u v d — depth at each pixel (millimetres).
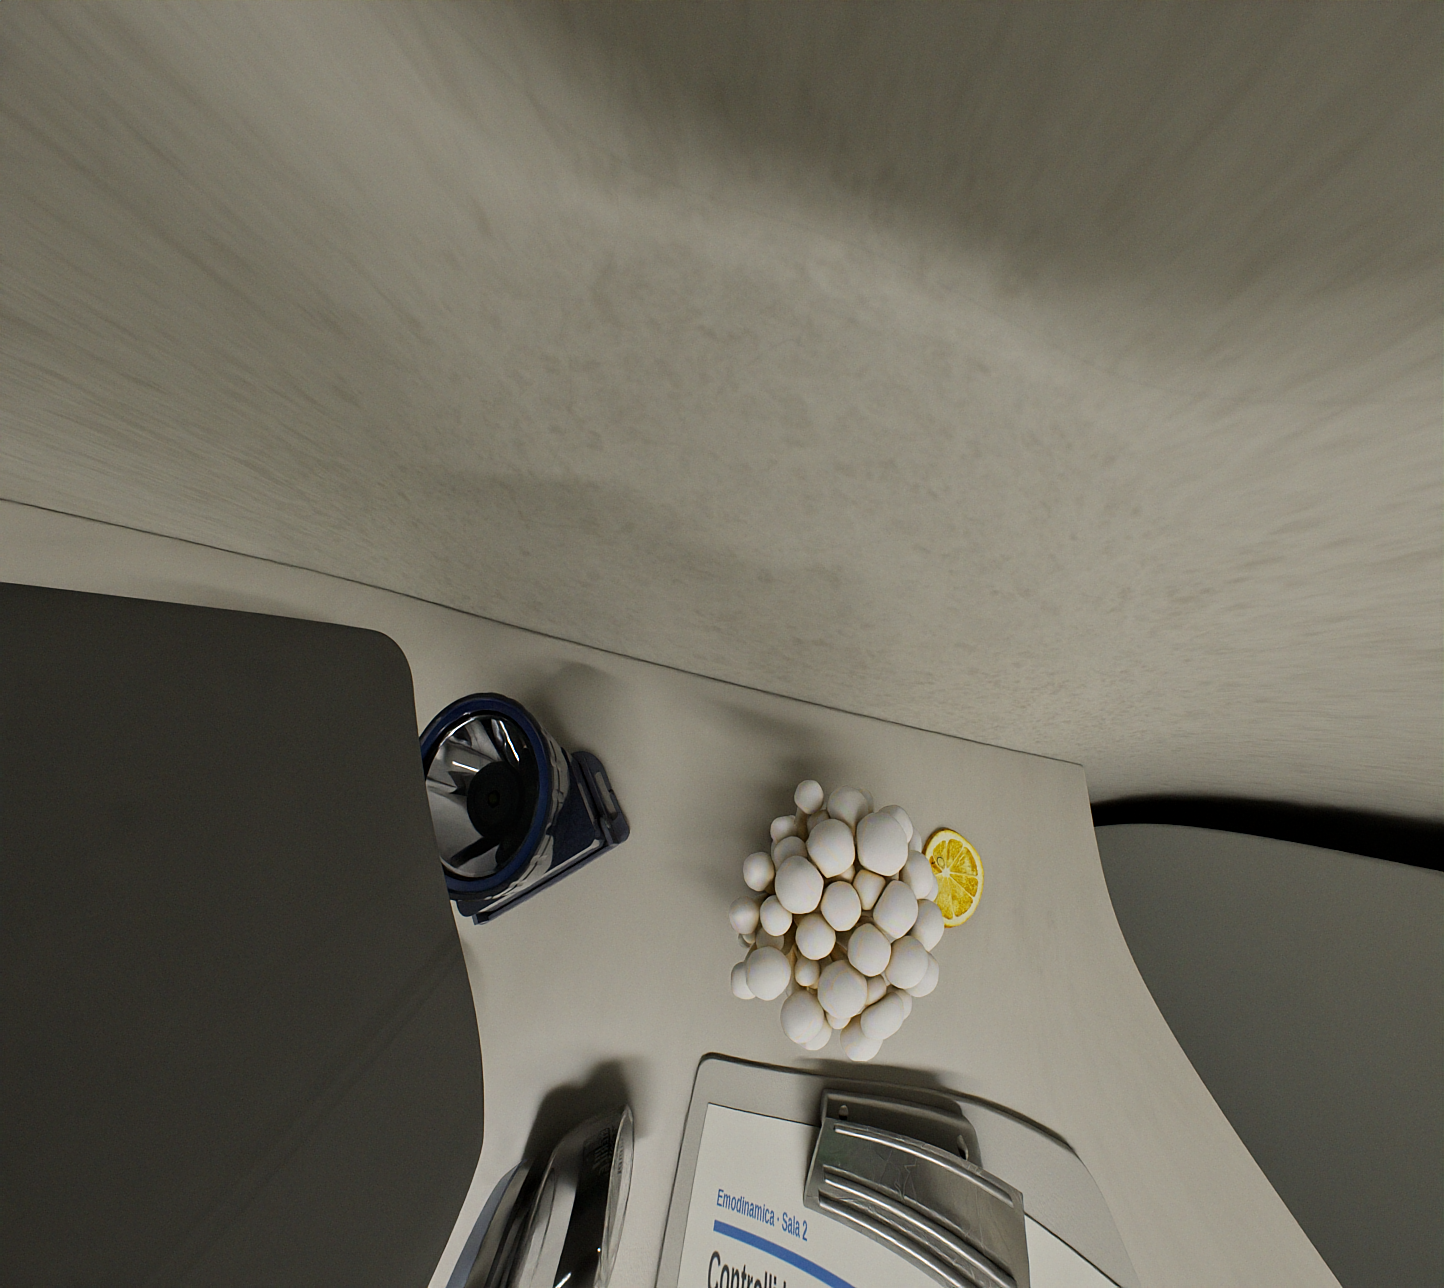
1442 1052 208
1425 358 59
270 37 53
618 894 165
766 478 105
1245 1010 239
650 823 183
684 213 52
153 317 90
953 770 226
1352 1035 219
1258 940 236
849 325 66
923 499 100
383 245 63
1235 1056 242
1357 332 56
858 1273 115
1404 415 64
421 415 93
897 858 119
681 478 110
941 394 74
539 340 74
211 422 114
